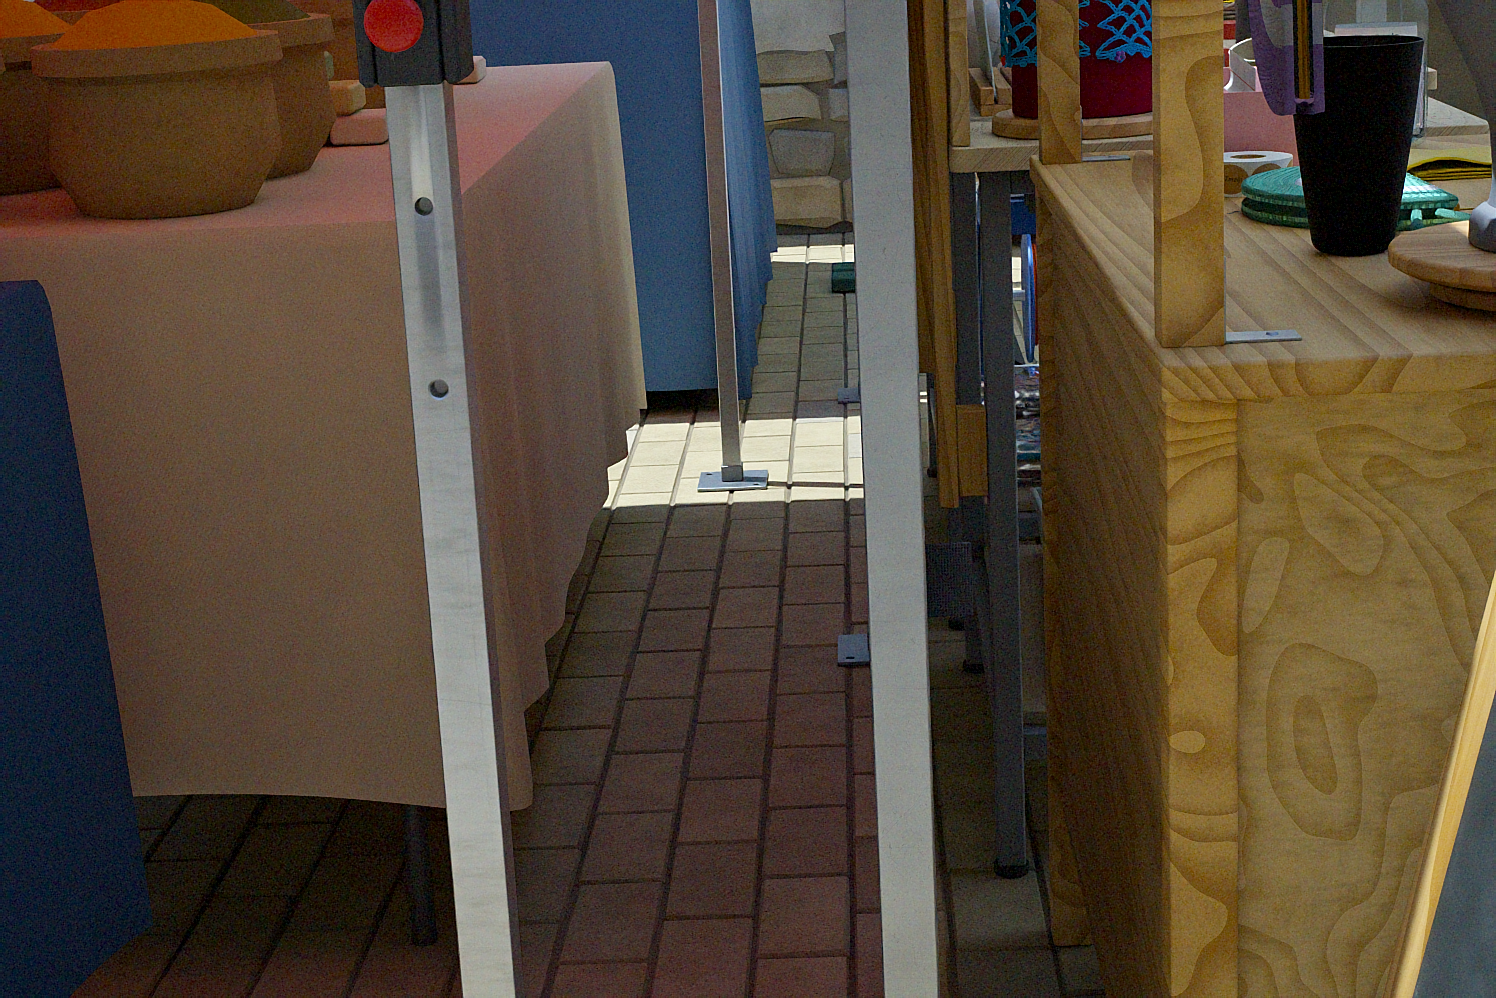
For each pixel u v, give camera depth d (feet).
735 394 14.152
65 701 6.657
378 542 7.752
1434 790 4.759
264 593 7.814
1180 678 4.680
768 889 8.658
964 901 8.481
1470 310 4.837
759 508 13.751
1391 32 7.209
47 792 6.500
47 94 8.656
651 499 14.055
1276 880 4.817
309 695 7.880
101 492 7.760
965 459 8.275
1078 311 6.713
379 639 7.820
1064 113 7.319
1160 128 4.529
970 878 8.669
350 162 9.166
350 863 9.081
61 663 6.646
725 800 9.497
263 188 8.520
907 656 4.411
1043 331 7.577
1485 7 4.667
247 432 7.700
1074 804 7.509
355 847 9.226
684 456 15.096
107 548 7.800
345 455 7.696
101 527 7.785
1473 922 3.798
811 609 11.845
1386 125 5.385
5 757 6.222
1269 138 6.719
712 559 12.780
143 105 7.704
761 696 10.654
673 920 8.478
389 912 8.633
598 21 15.574
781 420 15.849
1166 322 4.618
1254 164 6.465
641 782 9.733
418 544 7.756
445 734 4.603
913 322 4.259
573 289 10.825
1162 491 4.658
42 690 6.504
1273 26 4.855
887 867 4.513
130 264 7.599
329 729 7.900
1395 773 4.753
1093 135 7.909
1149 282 5.324
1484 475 4.600
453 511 4.494
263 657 7.863
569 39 15.580
